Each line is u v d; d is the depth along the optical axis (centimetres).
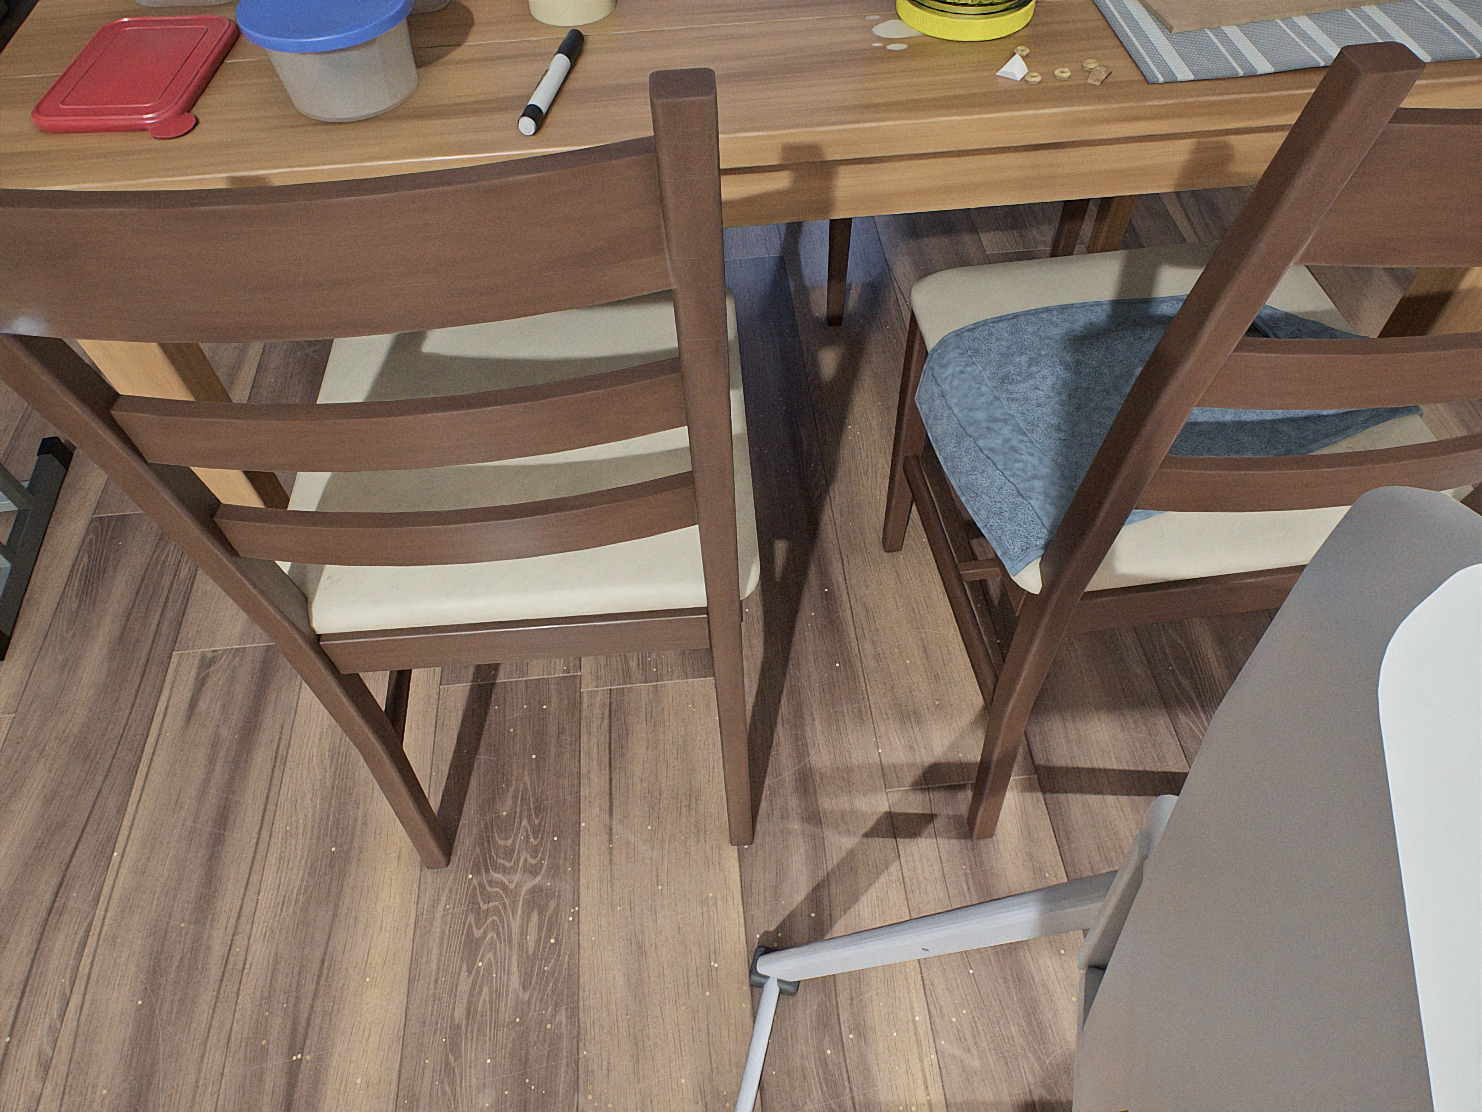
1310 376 57.7
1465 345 56.4
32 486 147.6
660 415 59.2
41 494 147.8
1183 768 119.7
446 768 122.6
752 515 87.1
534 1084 101.1
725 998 105.6
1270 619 132.1
